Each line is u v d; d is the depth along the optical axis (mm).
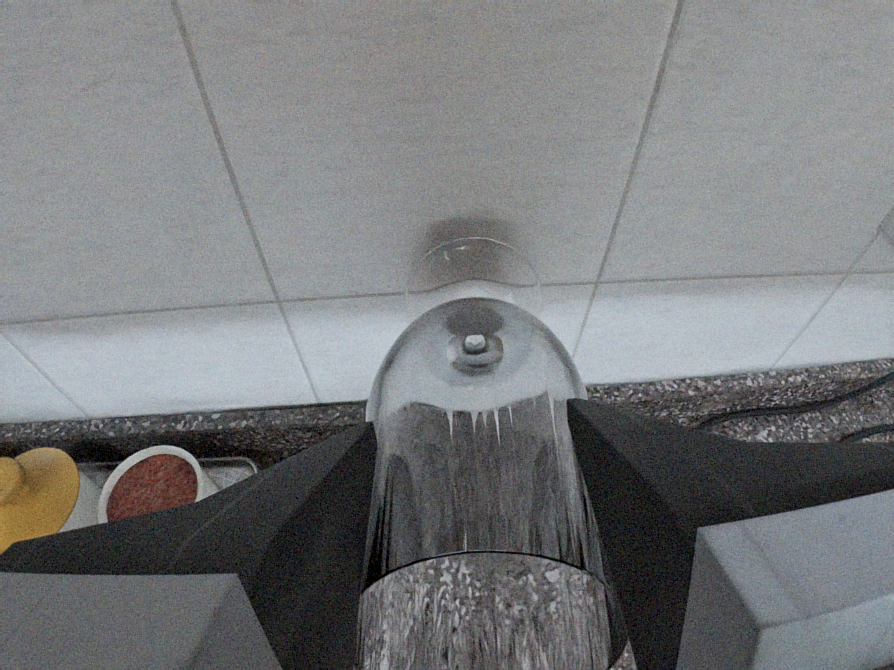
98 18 158
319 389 369
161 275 263
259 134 207
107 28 162
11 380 322
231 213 238
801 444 57
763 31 187
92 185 213
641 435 71
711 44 192
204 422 366
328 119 206
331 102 200
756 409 422
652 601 55
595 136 225
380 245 265
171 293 275
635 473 58
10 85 170
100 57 169
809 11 180
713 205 264
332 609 65
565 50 191
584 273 298
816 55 196
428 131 215
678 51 194
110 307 278
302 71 188
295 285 282
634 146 230
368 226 254
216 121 199
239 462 381
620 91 207
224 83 187
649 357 380
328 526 69
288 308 296
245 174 222
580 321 335
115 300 274
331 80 192
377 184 235
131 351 312
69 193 214
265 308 294
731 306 338
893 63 198
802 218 276
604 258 289
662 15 181
